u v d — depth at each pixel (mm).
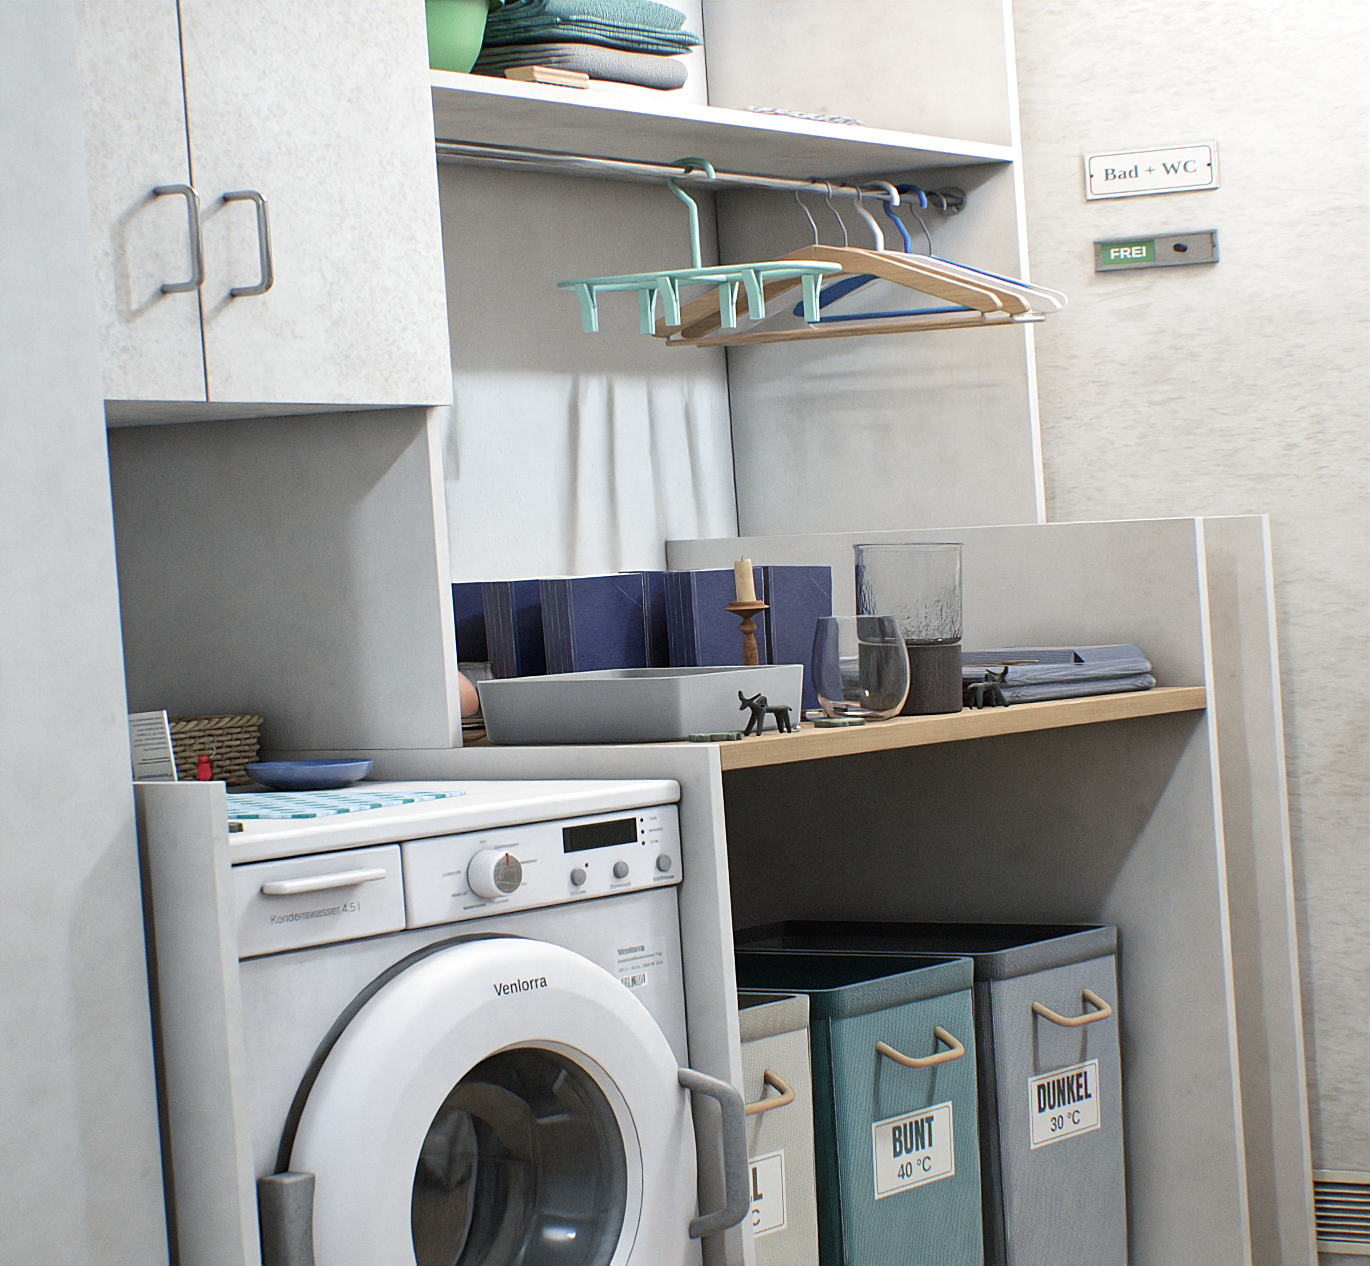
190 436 3461
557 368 4159
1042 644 4078
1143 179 4227
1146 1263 4062
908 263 4033
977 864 4137
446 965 2891
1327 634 4153
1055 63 4277
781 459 4409
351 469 3368
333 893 2819
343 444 3371
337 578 3384
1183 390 4223
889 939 4175
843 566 4199
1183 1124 4029
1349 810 4153
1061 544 4058
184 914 2679
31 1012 2570
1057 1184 3907
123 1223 2637
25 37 2602
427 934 2926
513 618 3553
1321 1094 4193
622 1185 3076
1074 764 4067
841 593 4203
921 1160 3681
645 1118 3076
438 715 3336
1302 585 4164
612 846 3122
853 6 4319
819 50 4346
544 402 4137
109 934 2637
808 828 4245
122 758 2655
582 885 3084
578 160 3654
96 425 2646
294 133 3157
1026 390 4238
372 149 3242
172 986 2689
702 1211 3227
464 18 3498
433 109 3520
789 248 4384
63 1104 2592
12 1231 2547
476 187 4049
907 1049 3662
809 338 4106
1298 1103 4124
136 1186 2650
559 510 4152
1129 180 4236
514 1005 2932
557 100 3503
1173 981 4023
